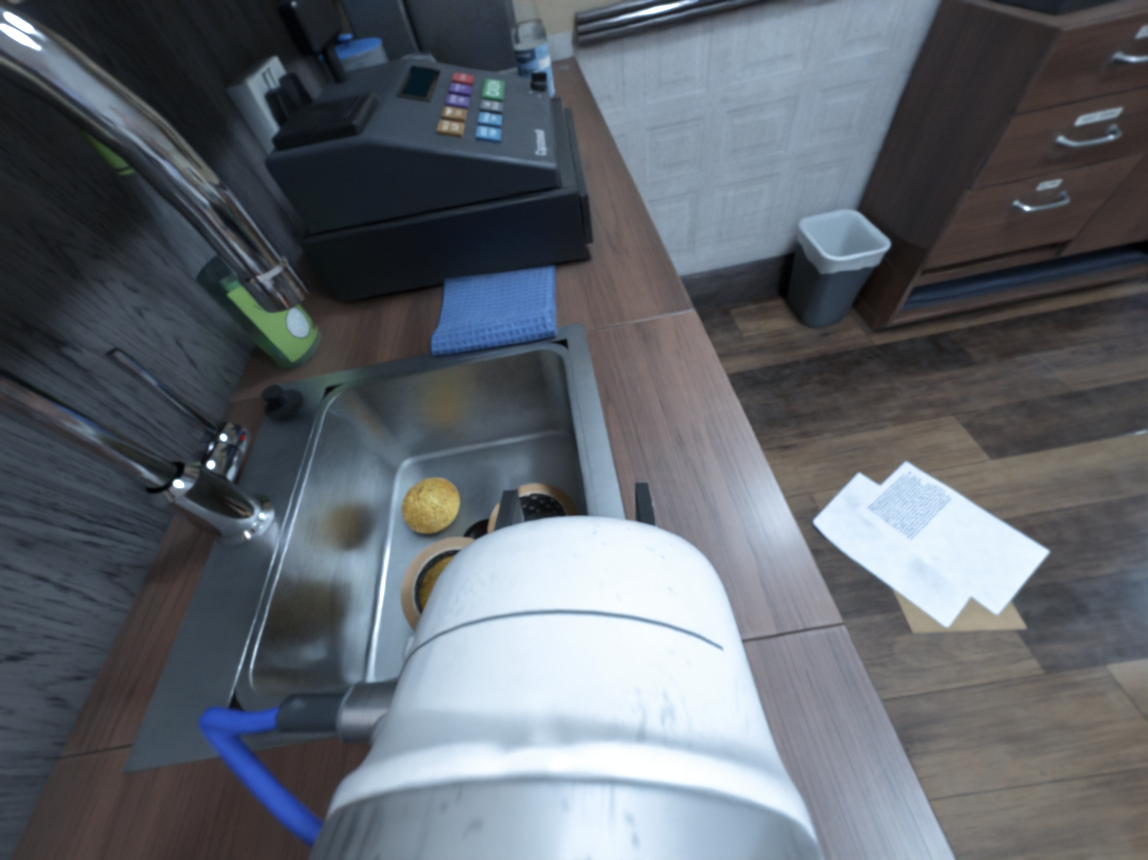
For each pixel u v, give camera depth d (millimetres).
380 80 566
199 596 359
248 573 365
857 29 1170
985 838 831
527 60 779
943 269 1387
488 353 485
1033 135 1048
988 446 1288
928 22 1179
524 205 498
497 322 482
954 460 1278
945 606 1059
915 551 1142
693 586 87
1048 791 855
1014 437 1293
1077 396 1341
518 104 572
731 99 1262
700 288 1765
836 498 1261
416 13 811
